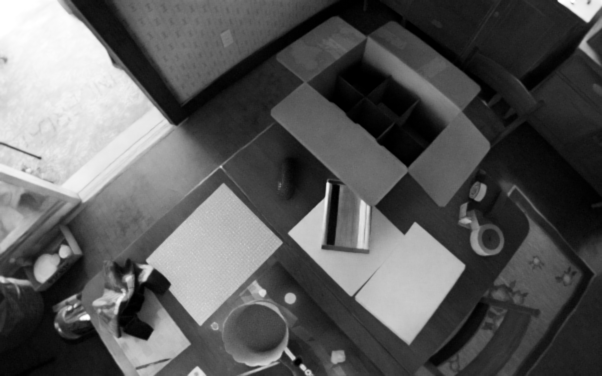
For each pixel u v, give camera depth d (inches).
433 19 69.33
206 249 36.86
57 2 84.80
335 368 32.60
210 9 54.85
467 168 30.04
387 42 33.92
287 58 33.15
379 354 33.03
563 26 45.83
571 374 56.15
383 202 38.50
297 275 35.93
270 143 40.99
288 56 33.23
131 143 73.82
